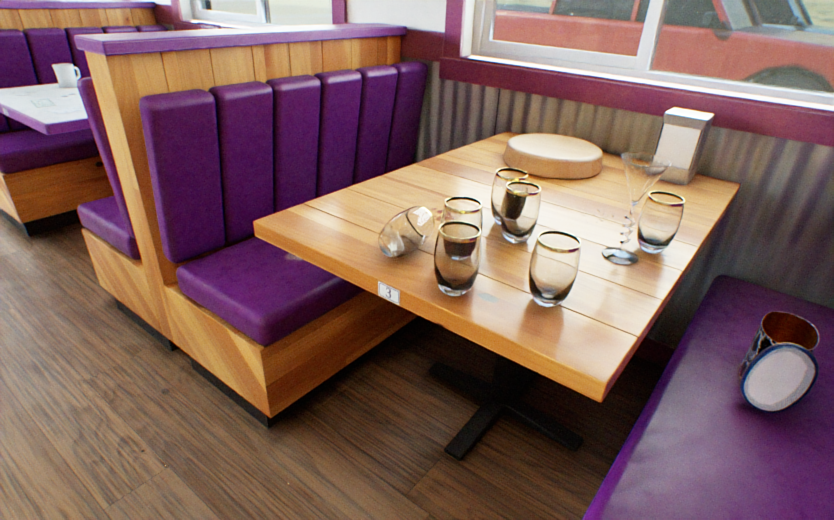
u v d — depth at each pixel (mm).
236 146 1447
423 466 1447
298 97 1537
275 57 1603
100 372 1724
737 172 1481
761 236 1506
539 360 748
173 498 1321
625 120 1630
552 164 1408
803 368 1001
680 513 841
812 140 1335
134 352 1823
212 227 1522
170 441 1483
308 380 1527
